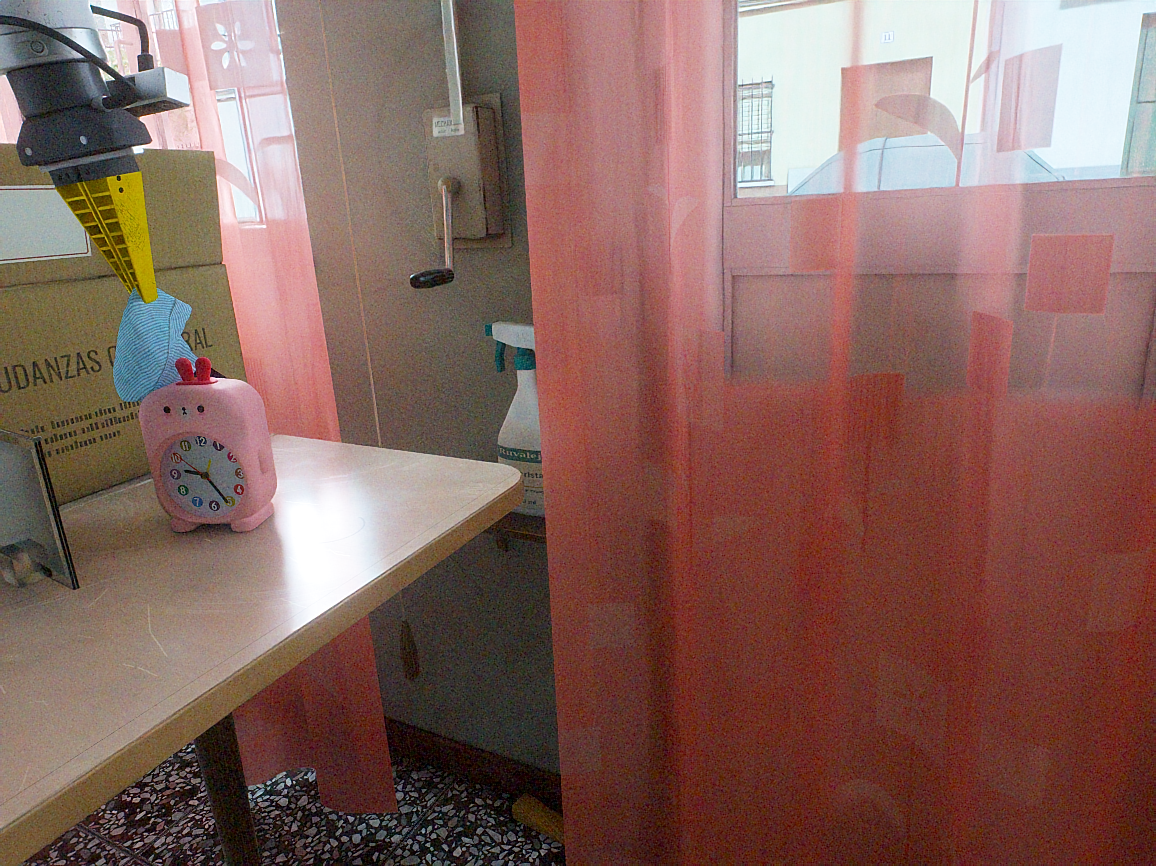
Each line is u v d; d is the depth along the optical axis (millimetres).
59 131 551
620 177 809
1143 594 640
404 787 1379
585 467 900
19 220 705
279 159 967
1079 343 803
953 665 761
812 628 781
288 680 1356
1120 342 786
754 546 747
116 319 805
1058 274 574
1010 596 658
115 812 1360
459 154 984
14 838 364
